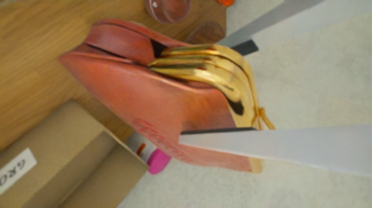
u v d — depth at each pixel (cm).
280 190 45.6
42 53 28.9
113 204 39.8
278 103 63.8
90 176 45.2
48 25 28.1
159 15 36.2
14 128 30.1
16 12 24.9
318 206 42.2
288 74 67.1
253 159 9.3
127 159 46.0
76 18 30.6
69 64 7.0
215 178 50.2
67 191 42.9
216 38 58.1
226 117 6.8
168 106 6.9
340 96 60.1
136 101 7.1
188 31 54.0
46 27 28.0
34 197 37.1
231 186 48.2
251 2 58.4
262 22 6.4
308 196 43.8
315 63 58.2
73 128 29.8
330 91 61.2
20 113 29.9
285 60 64.2
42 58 29.2
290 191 45.1
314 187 44.8
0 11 23.7
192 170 52.8
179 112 7.0
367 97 55.0
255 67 74.7
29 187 24.5
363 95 55.4
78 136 28.4
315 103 61.2
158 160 48.1
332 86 59.6
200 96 5.8
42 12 27.0
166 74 5.9
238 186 47.9
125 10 36.6
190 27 54.0
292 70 65.0
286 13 5.8
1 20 24.1
